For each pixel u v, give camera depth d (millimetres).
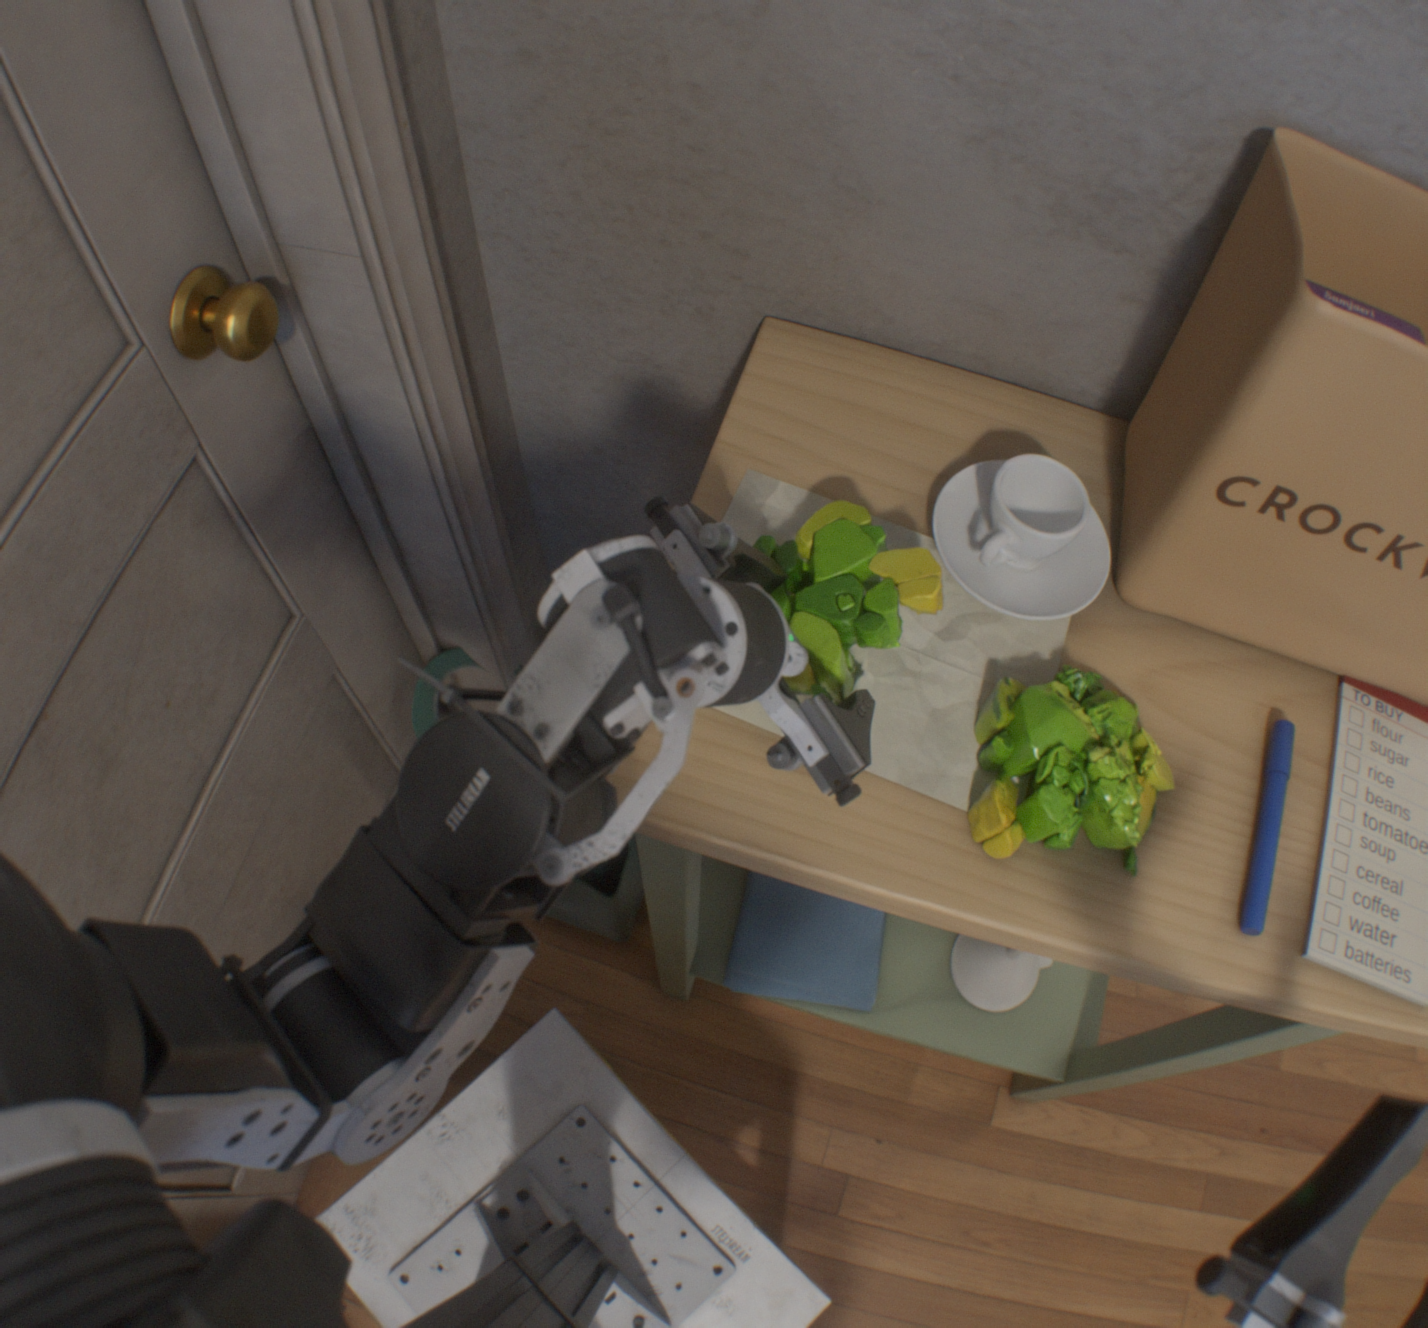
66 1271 134
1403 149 436
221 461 680
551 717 341
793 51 542
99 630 602
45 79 403
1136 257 580
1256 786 545
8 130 401
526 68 607
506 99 634
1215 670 584
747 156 621
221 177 557
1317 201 469
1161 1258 1105
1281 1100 1205
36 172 431
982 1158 1187
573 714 339
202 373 627
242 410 687
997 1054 1058
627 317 791
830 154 599
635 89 600
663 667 352
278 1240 199
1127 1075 892
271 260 617
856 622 532
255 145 540
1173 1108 1210
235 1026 268
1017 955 1027
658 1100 1227
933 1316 1083
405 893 347
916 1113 1220
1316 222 480
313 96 496
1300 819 534
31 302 462
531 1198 746
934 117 550
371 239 596
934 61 517
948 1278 1108
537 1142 784
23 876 223
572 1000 1291
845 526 570
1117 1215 1140
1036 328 661
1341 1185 260
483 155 685
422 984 336
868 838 531
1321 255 496
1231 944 498
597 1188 758
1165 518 532
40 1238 135
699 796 541
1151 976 503
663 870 717
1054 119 521
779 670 445
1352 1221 238
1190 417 525
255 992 336
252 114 518
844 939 1115
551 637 347
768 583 547
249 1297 163
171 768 724
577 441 959
